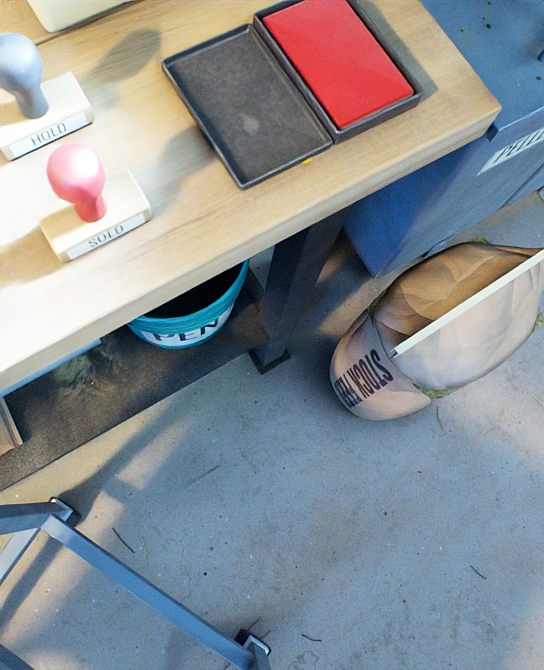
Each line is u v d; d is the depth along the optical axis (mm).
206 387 1256
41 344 350
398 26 430
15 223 367
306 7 410
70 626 1119
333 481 1231
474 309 801
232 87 401
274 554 1186
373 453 1253
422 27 432
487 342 830
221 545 1181
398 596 1186
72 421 1001
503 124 740
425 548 1214
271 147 392
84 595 1135
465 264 854
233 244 377
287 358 1281
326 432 1255
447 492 1246
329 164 396
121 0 405
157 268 368
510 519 1243
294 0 412
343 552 1198
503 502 1251
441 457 1263
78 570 1146
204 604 1151
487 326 820
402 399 956
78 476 1189
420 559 1208
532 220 1425
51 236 344
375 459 1250
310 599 1170
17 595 1124
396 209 1076
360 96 396
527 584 1213
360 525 1214
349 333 1044
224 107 397
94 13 403
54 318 355
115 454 1206
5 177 374
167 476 1205
